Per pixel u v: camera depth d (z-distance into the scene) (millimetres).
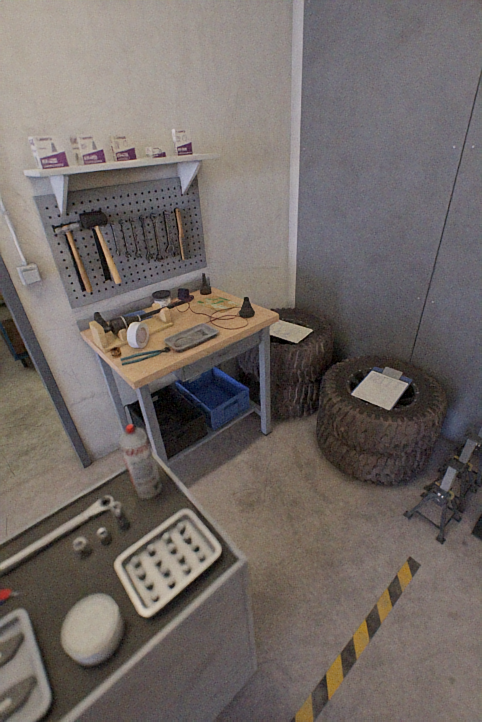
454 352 1917
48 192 1454
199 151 1829
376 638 1324
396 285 2023
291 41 1931
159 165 1719
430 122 1574
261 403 2149
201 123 1776
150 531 832
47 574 756
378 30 1578
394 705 1159
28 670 610
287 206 2412
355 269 2190
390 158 1769
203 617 713
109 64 1417
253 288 2503
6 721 553
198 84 1689
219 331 1674
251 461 2096
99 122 1477
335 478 1960
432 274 1853
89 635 616
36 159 1308
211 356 1677
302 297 2639
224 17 1643
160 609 689
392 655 1276
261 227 2327
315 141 2047
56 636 657
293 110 2105
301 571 1550
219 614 762
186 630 685
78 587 731
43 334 1664
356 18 1625
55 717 559
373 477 1869
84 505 901
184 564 758
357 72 1720
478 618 1356
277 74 1956
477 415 1957
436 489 1686
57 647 642
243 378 2450
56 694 584
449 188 1623
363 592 1463
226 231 2149
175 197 1825
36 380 2950
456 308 1817
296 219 2424
